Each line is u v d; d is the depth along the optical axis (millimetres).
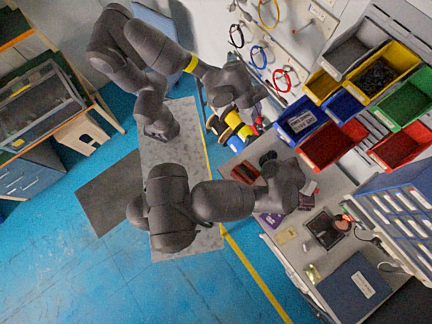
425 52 609
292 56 1048
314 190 889
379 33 670
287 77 1069
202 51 1931
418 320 878
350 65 718
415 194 713
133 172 2251
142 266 2006
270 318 1827
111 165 2292
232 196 516
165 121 1130
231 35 1268
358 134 984
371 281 1057
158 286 1951
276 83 1296
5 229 2188
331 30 793
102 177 2261
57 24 1813
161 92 983
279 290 1877
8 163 1690
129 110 2456
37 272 2056
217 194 495
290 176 729
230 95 794
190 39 1996
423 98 668
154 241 495
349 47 735
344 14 736
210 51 1793
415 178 703
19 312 1973
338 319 1037
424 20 574
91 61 653
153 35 637
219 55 1700
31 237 2148
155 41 640
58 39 1904
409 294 1012
